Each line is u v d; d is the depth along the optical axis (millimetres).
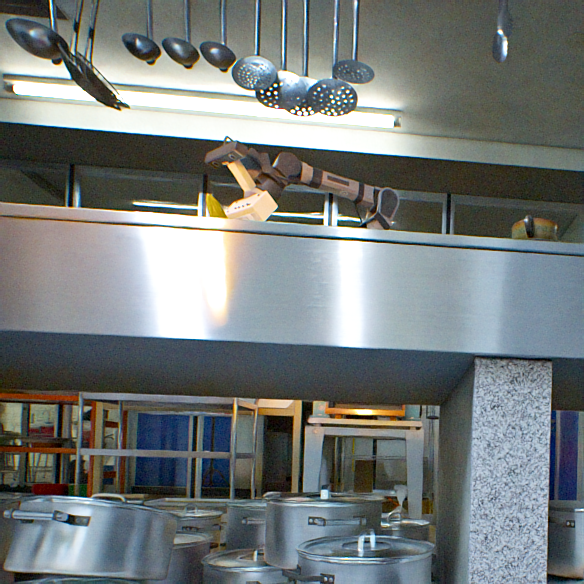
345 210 5084
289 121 3738
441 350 847
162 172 4146
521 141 3893
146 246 805
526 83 3289
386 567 886
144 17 2870
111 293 799
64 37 3028
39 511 898
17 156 3995
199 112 3667
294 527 1134
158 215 806
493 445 881
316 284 829
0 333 819
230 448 6455
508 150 3911
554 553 1105
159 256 807
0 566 1050
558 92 3361
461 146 3876
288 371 1122
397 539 1096
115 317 799
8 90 3360
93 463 3568
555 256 869
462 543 1006
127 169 4121
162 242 808
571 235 5189
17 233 787
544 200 4435
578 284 872
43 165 4060
